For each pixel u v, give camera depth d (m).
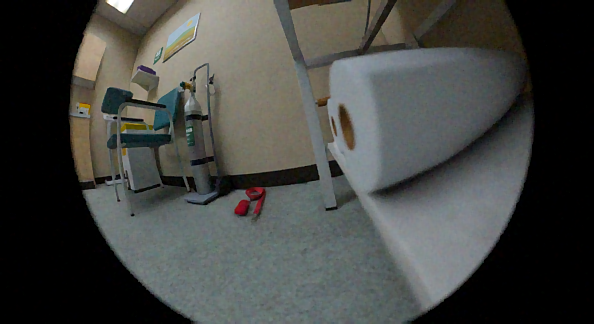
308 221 0.342
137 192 0.513
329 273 0.148
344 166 0.152
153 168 0.763
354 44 0.728
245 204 0.461
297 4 0.498
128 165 0.523
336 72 0.094
